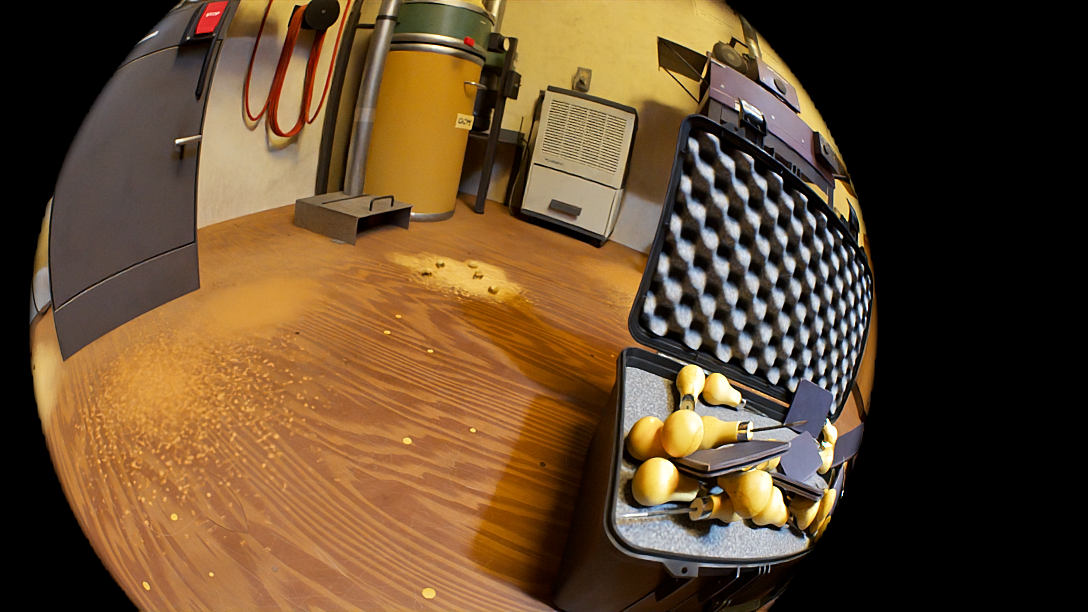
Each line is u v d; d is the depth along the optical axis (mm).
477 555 330
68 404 289
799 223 300
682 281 408
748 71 718
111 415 332
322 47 1018
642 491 240
